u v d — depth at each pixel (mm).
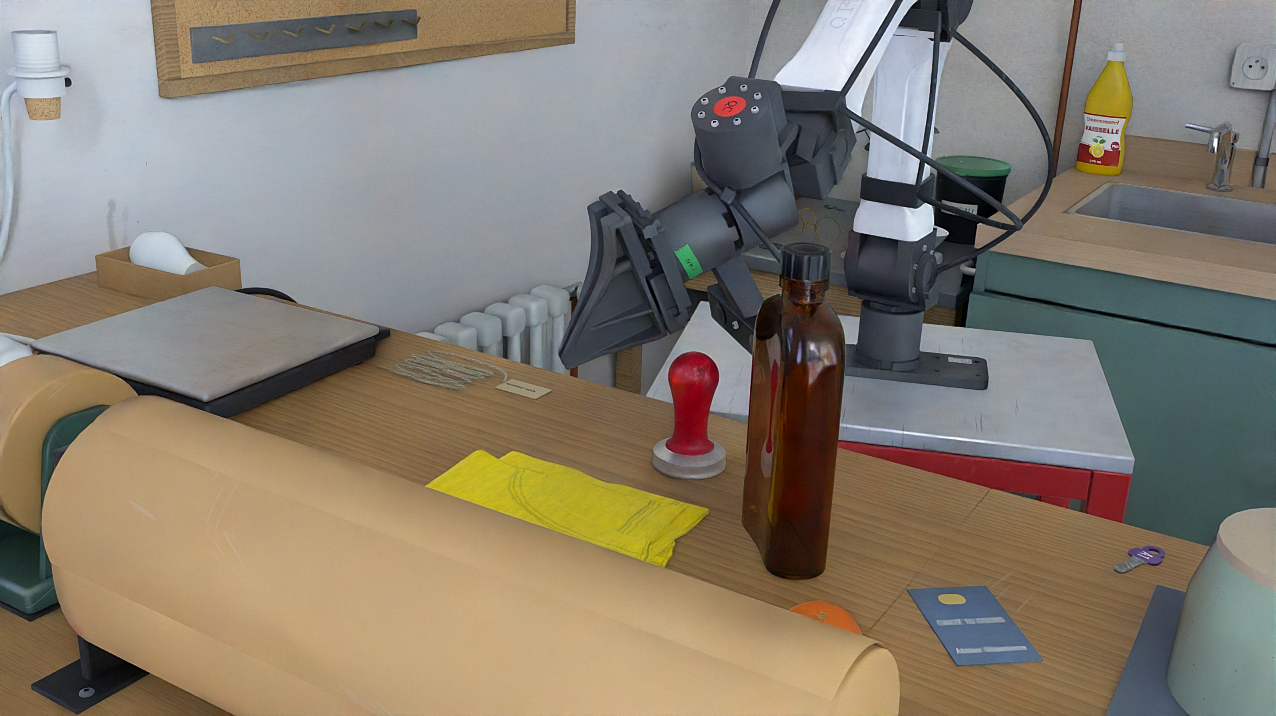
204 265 1383
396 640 503
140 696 688
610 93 2223
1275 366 1686
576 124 2155
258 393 1049
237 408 1031
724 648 456
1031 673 739
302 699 543
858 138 2546
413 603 505
